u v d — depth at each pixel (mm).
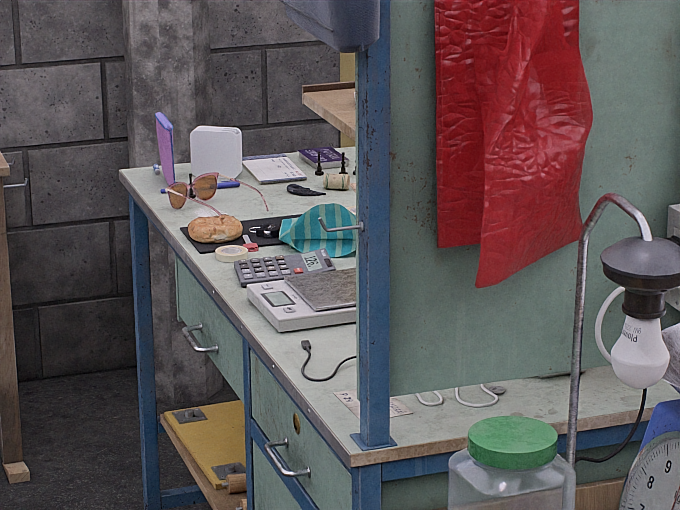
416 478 2181
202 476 3160
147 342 3369
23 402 4248
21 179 4203
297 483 2404
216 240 2855
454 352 2157
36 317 4327
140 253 3309
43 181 4222
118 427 4107
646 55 2118
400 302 2111
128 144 4133
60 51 4139
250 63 4303
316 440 2296
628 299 1770
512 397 2268
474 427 1904
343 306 2512
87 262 4322
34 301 4307
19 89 4134
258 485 2615
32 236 4255
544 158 1947
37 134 4182
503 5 2007
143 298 3339
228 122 4331
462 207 2064
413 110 2039
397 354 2131
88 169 4250
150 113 4015
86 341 4385
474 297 2142
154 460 3451
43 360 4362
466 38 2001
